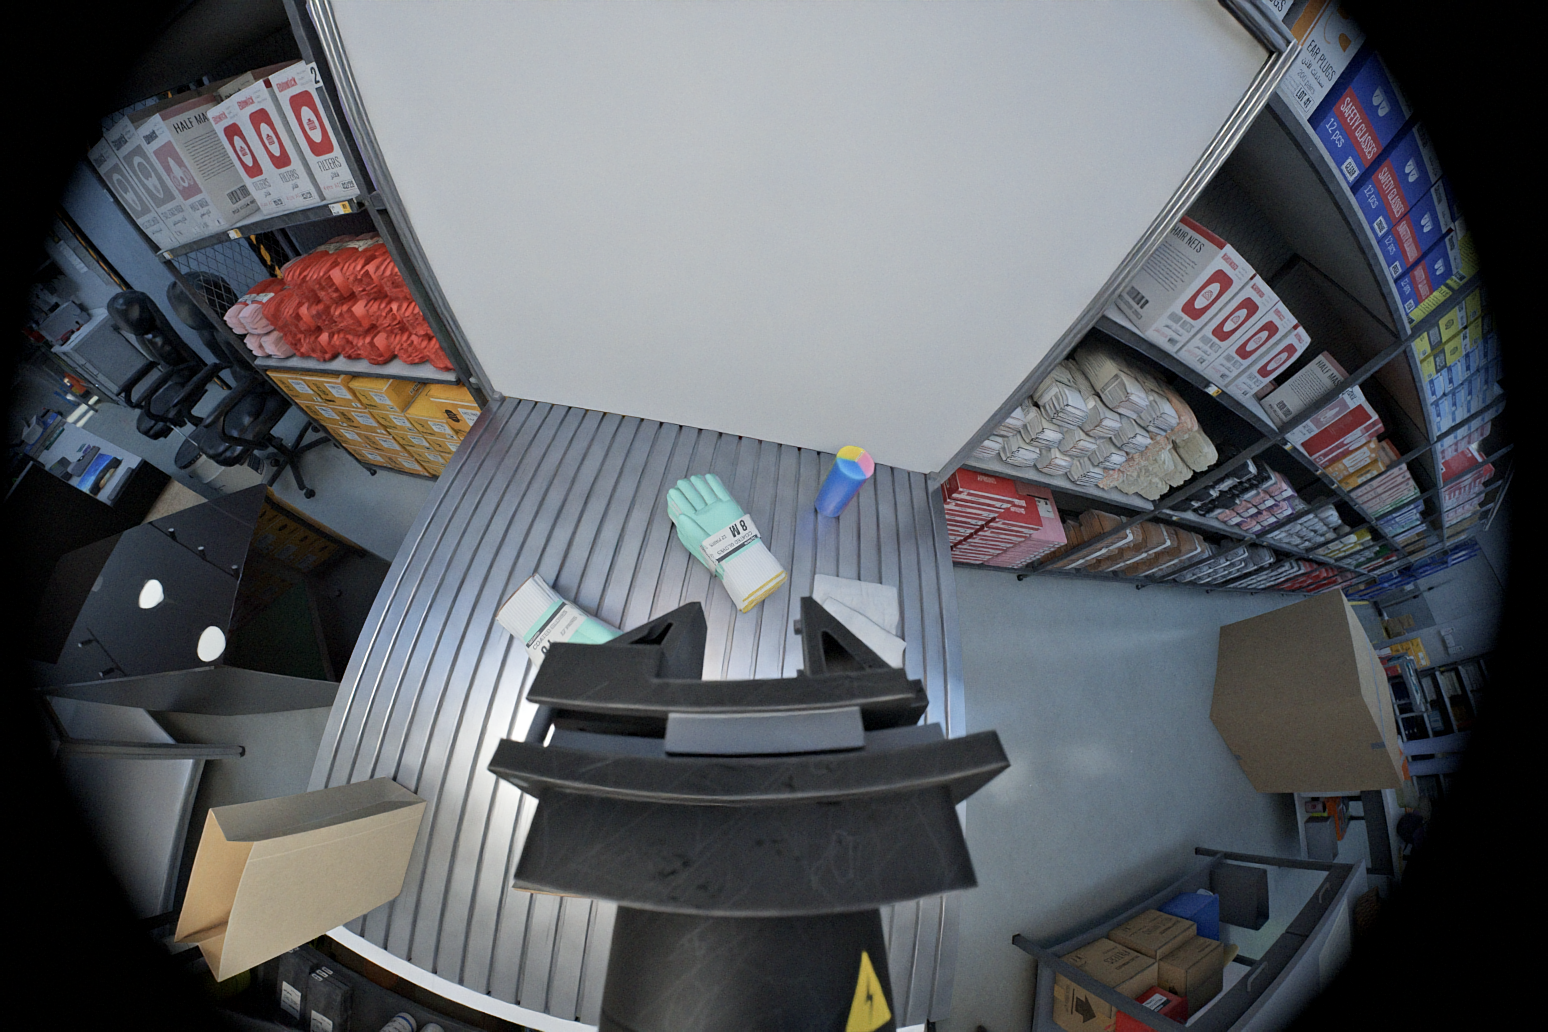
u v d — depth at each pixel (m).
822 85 0.261
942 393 0.597
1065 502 1.796
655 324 0.555
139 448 0.981
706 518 0.578
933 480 0.793
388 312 0.632
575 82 0.261
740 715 0.066
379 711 0.383
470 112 0.271
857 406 0.659
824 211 0.379
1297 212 0.276
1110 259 0.334
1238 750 1.130
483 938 0.256
